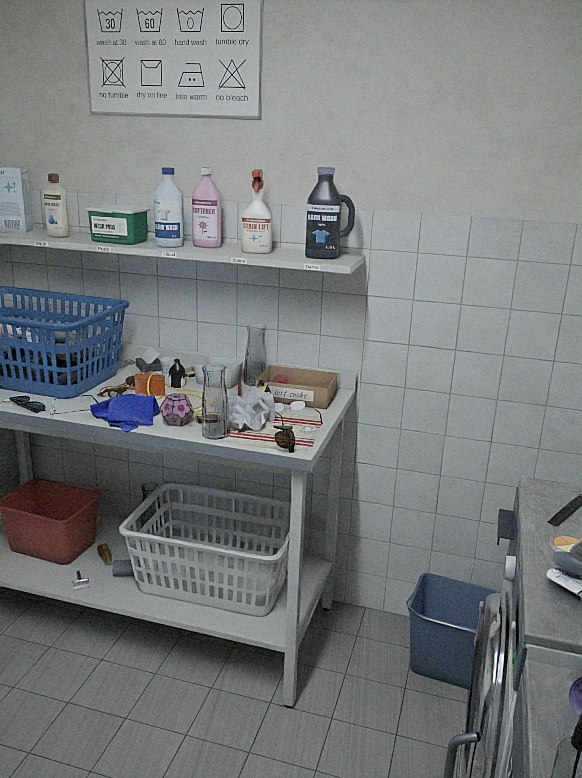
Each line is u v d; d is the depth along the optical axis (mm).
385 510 2569
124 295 2592
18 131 2509
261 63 2193
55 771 1991
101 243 2314
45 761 2022
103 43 2314
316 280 2364
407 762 2060
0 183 2405
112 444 2109
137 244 2320
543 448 2327
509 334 2240
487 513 2458
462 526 2501
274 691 2305
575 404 2251
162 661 2417
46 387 2239
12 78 2451
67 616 2621
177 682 2327
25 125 2494
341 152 2215
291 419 2145
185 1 2198
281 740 2120
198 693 2285
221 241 2416
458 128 2096
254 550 2590
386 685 2346
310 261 2124
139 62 2301
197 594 2339
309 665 2425
